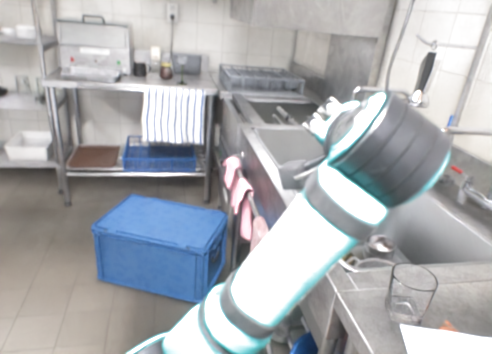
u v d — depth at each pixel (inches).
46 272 79.02
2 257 81.90
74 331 66.22
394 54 46.57
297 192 51.01
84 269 81.02
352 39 81.16
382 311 29.09
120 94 118.43
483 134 40.28
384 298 30.47
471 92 52.45
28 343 63.12
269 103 96.68
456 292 32.07
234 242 81.44
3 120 114.68
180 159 106.13
